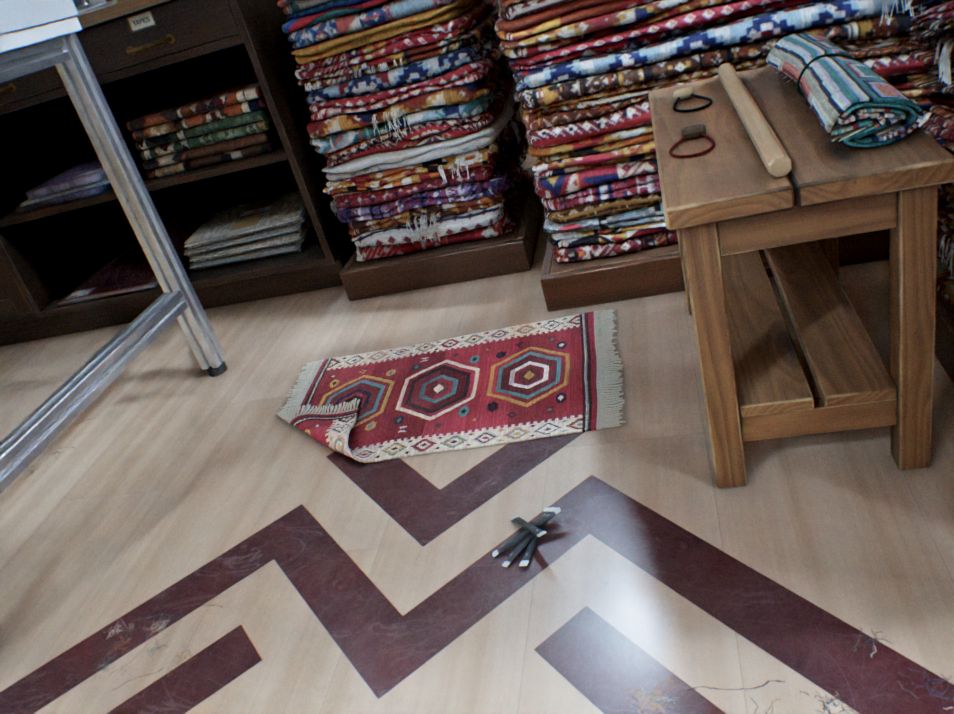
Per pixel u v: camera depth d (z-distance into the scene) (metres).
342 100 1.730
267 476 1.352
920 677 0.746
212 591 1.124
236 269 2.084
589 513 1.068
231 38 1.735
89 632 1.111
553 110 1.464
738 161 0.915
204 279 2.079
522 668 0.878
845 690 0.755
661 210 1.526
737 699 0.778
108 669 1.036
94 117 1.483
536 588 0.975
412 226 1.852
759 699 0.772
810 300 1.157
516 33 1.397
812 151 0.884
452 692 0.873
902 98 0.824
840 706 0.743
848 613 0.831
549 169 1.509
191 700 0.954
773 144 0.864
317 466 1.340
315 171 1.956
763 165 0.883
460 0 1.649
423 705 0.867
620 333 1.472
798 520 0.963
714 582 0.914
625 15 1.341
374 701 0.888
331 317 1.893
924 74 1.322
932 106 1.129
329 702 0.902
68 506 1.432
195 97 2.006
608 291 1.578
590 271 1.562
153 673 1.007
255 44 1.747
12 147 2.193
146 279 2.177
